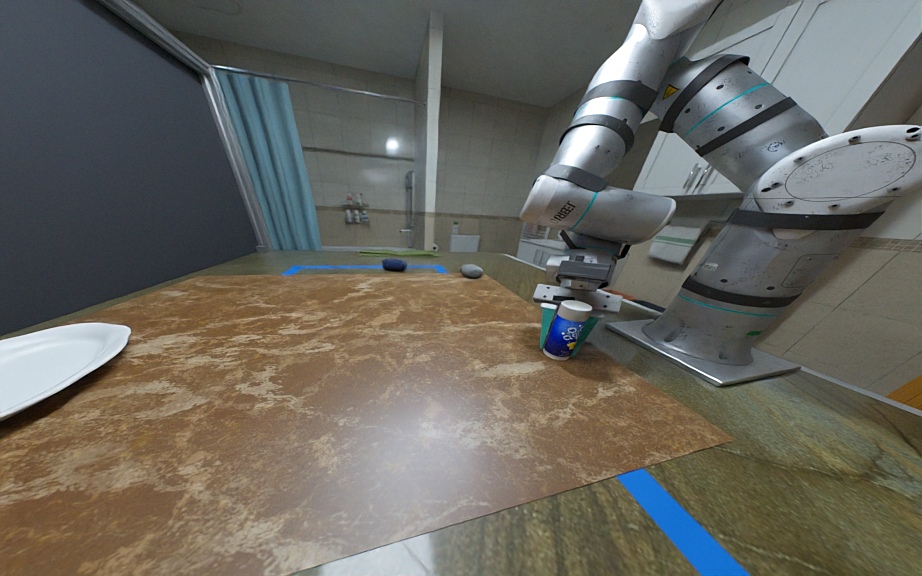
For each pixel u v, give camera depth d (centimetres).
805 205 28.7
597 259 40.8
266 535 16.6
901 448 26.4
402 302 60.0
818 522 19.2
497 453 23.2
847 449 25.9
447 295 66.9
